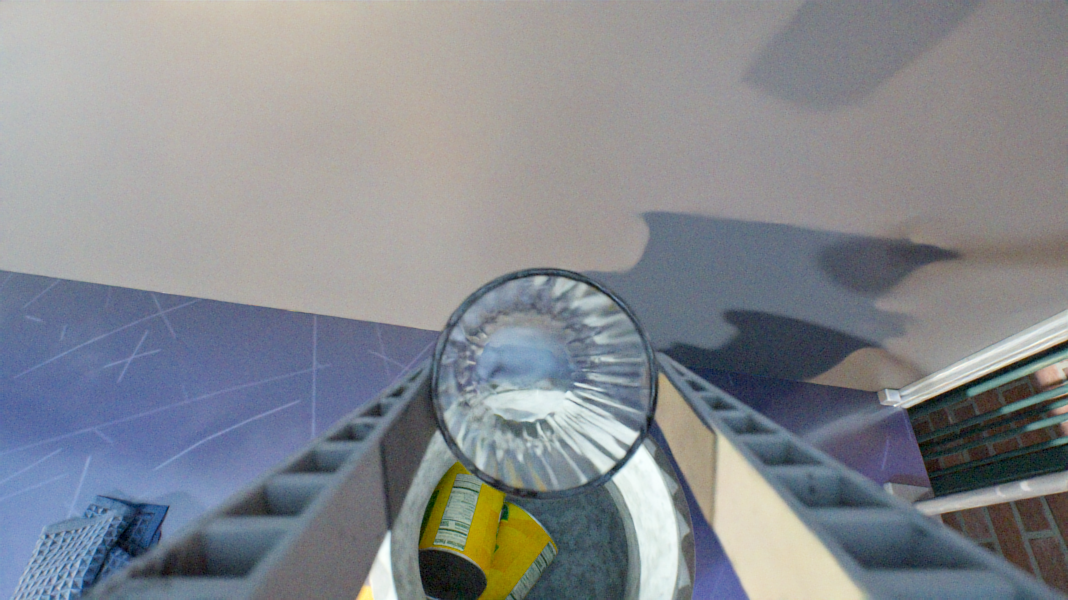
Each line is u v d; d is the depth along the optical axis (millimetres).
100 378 592
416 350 659
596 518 537
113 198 496
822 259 472
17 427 553
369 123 385
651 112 352
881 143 356
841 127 348
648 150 381
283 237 525
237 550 69
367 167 425
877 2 278
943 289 493
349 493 83
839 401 695
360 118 381
